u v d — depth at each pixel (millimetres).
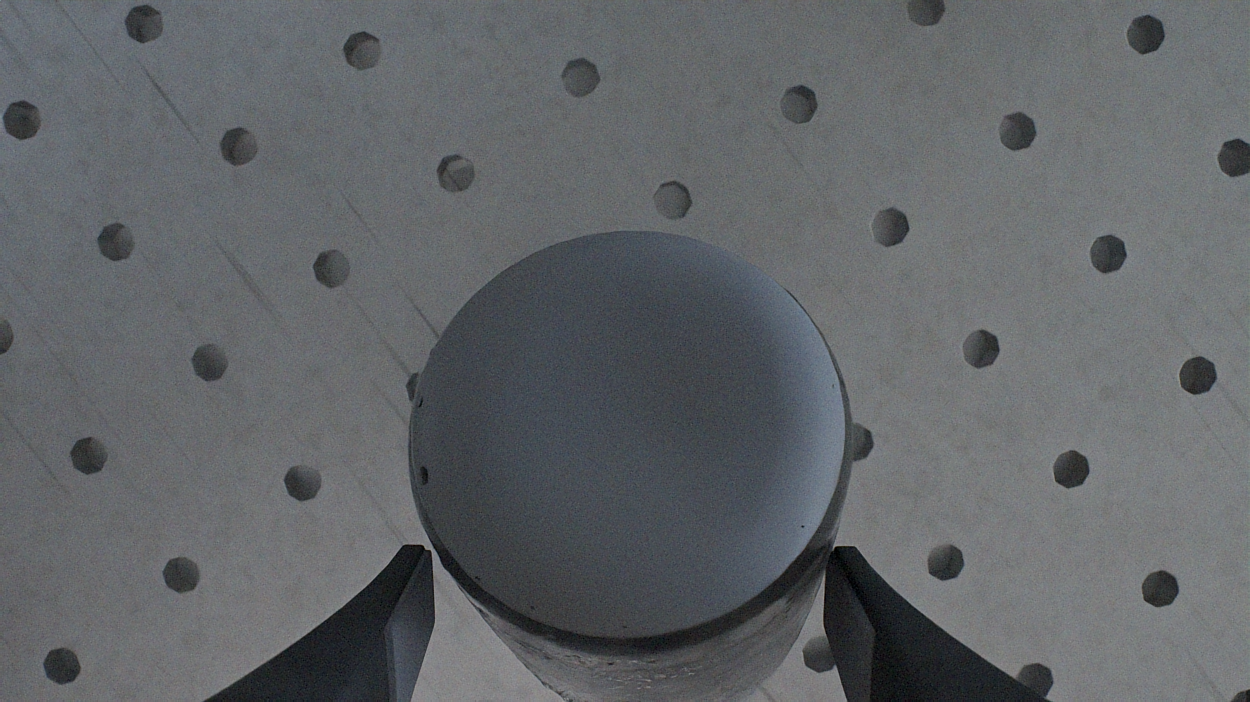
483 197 354
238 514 359
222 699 120
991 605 359
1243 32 349
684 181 353
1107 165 352
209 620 361
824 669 362
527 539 139
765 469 140
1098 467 356
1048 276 354
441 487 145
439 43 352
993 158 352
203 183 355
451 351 153
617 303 152
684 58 351
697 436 144
